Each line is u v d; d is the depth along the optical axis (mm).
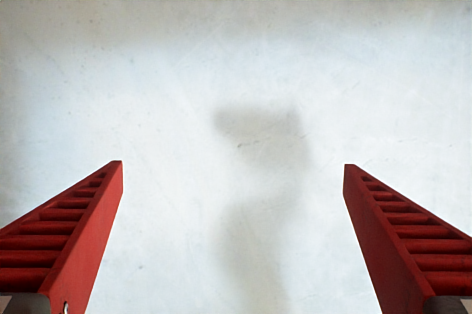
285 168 724
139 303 738
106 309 739
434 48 713
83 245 213
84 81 719
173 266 734
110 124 723
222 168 725
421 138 720
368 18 711
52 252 197
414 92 717
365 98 718
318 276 733
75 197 244
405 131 720
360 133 721
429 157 722
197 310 738
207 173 726
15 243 207
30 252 197
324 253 731
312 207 728
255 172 725
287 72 716
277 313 737
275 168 725
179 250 733
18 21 715
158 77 718
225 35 714
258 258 733
